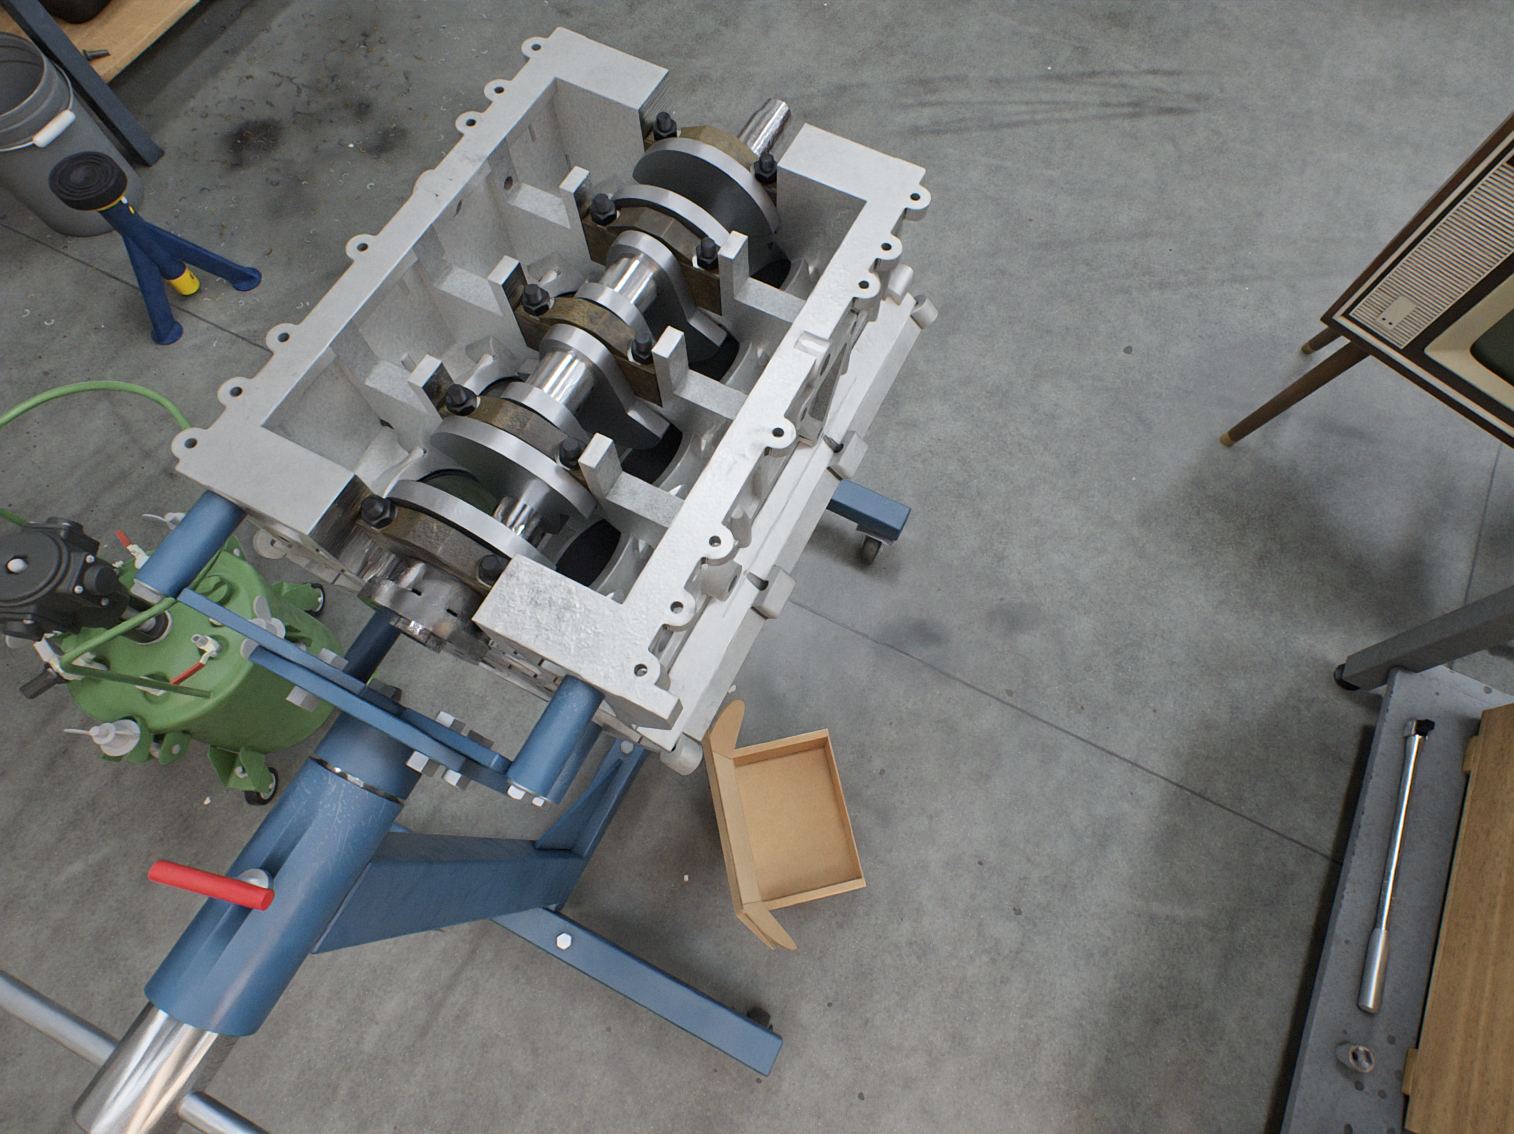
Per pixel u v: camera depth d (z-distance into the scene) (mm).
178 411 1016
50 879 1416
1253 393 1808
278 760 1490
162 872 519
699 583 661
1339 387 1819
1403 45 2194
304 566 739
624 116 715
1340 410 1798
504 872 949
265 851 576
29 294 1825
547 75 713
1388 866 1301
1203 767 1523
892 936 1412
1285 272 1926
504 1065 1333
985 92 2105
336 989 1365
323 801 587
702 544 563
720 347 787
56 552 974
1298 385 1567
